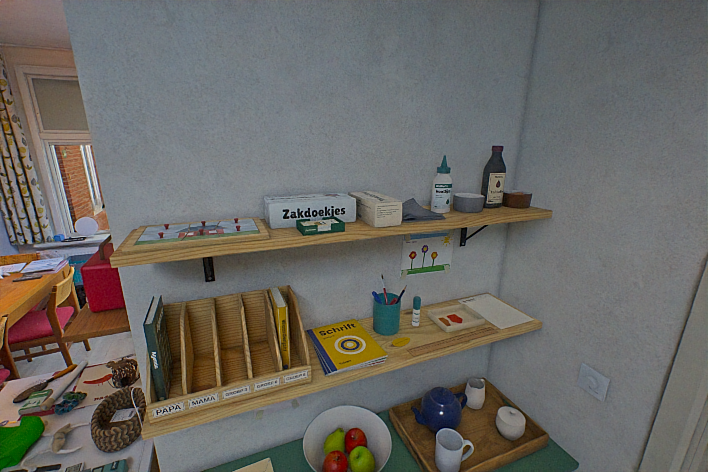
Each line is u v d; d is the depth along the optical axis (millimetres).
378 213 809
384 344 979
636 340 901
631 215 882
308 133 891
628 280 904
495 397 1301
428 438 1128
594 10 914
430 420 1119
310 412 1143
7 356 2053
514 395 1320
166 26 718
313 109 880
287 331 821
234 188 858
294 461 1053
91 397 1340
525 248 1201
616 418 970
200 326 896
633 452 937
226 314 914
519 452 1052
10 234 3609
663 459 858
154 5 701
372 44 893
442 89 1007
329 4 828
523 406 1284
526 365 1250
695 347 775
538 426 1128
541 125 1094
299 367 804
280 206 793
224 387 738
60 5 2307
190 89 765
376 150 979
